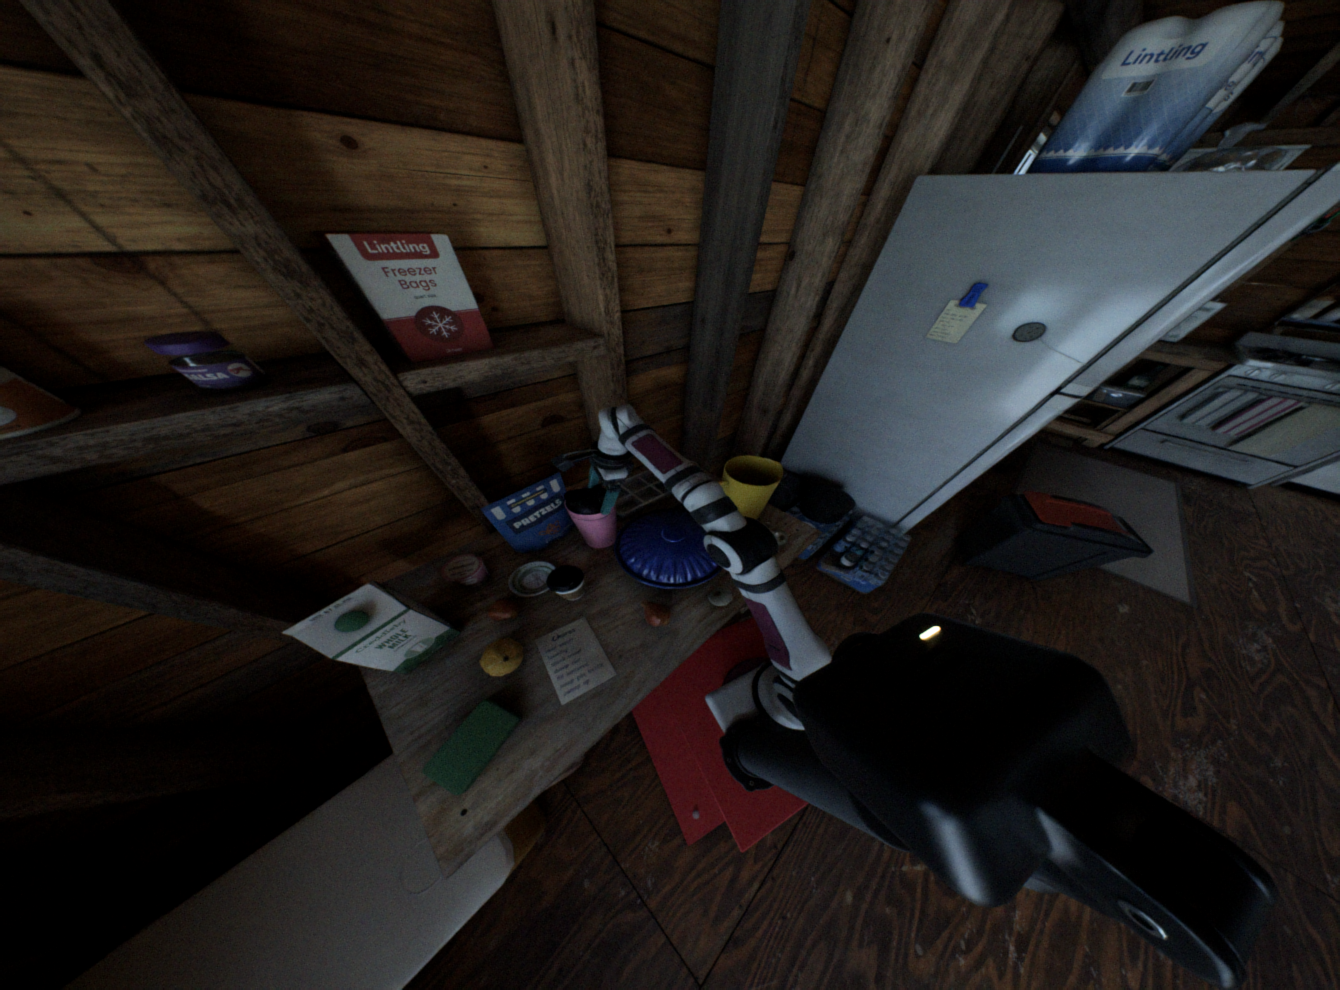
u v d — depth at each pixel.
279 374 0.463
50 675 0.556
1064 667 0.122
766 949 0.766
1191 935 0.077
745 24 0.545
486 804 0.445
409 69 0.402
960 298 1.005
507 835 0.696
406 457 0.703
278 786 0.928
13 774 0.534
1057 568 1.502
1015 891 0.092
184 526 0.542
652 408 1.137
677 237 0.778
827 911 0.812
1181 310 0.771
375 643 0.471
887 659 0.148
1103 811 0.096
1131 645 1.372
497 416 0.778
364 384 0.460
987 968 0.758
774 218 0.934
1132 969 0.765
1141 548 1.270
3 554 0.354
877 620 1.412
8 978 0.667
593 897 0.813
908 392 1.255
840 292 1.380
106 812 0.789
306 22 0.345
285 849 0.637
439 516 0.856
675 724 1.086
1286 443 2.000
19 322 0.349
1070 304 0.873
